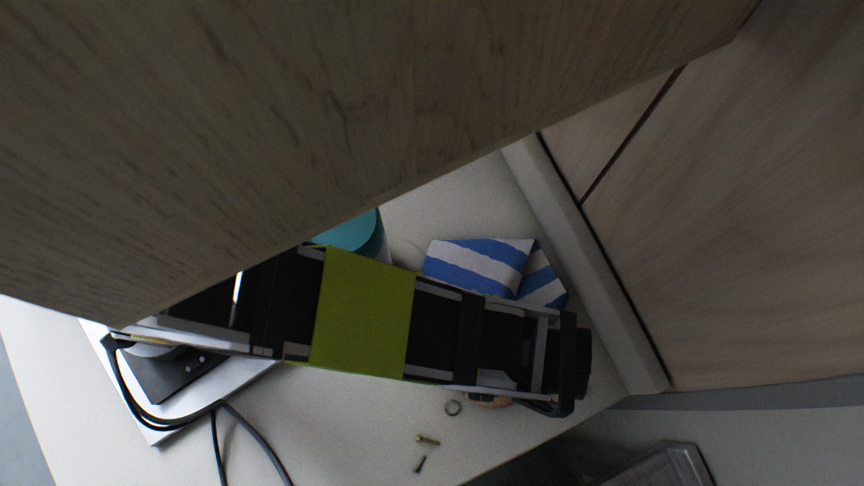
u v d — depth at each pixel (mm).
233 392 759
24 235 182
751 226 418
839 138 299
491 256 794
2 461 1575
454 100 247
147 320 374
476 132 291
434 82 224
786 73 319
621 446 1010
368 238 566
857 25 252
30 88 128
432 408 767
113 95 146
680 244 534
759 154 376
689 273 540
